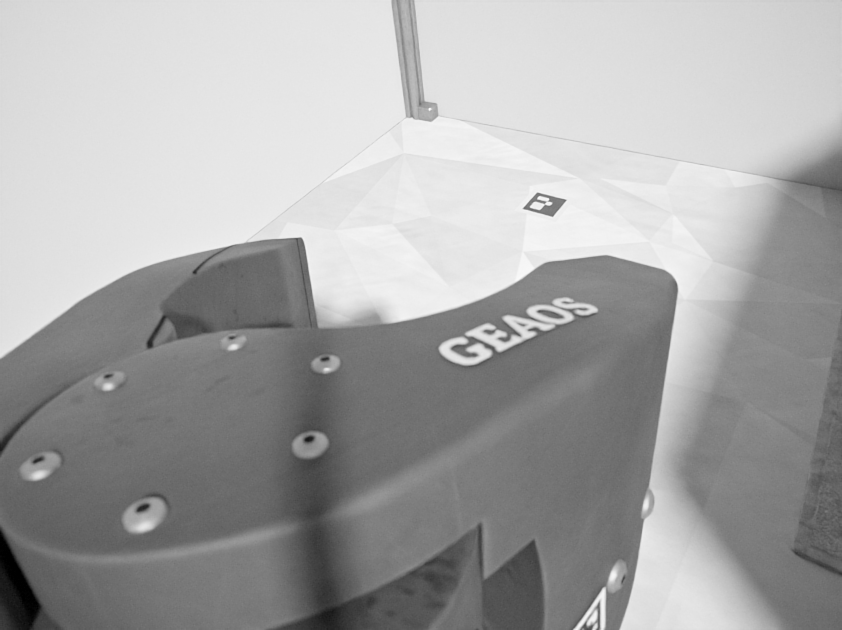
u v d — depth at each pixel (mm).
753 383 585
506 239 805
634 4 792
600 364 72
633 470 92
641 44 820
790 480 508
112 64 630
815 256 707
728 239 749
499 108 1020
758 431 546
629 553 106
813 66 722
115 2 612
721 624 434
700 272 711
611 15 818
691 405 575
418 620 55
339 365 73
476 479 60
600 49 857
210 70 732
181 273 111
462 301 725
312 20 845
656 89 847
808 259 704
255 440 61
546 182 897
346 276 789
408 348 76
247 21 754
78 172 637
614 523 91
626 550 103
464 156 985
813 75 728
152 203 725
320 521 51
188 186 761
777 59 739
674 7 767
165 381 73
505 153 976
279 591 52
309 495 53
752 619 434
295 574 52
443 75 1043
